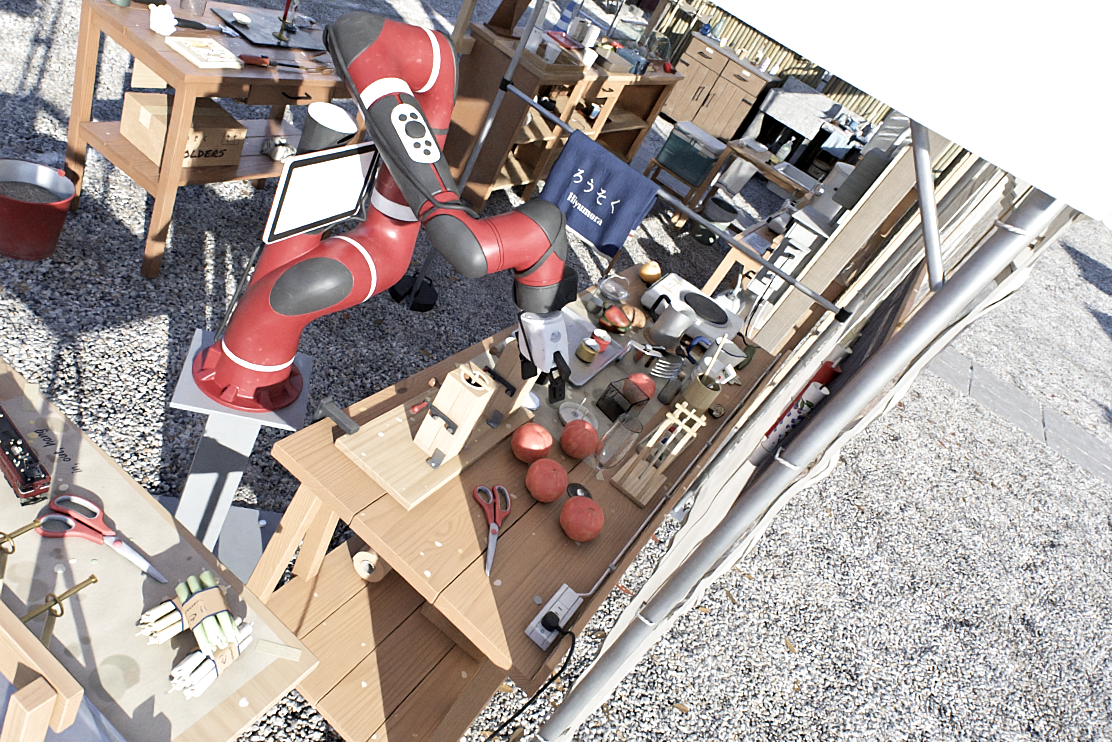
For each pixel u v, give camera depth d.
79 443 1.278
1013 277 0.658
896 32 0.624
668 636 2.495
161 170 2.501
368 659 1.644
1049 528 4.416
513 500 1.460
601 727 2.126
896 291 1.368
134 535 1.195
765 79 7.552
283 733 1.767
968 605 3.445
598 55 4.579
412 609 1.781
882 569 3.356
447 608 1.224
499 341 1.875
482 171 4.226
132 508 1.227
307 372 1.678
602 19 11.431
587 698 1.032
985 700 2.985
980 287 0.666
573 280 1.257
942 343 0.710
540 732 1.100
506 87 2.814
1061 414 6.113
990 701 3.005
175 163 2.477
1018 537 4.163
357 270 1.399
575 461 1.638
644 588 2.179
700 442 1.927
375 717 1.561
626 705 2.228
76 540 1.154
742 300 3.895
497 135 4.113
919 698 2.832
